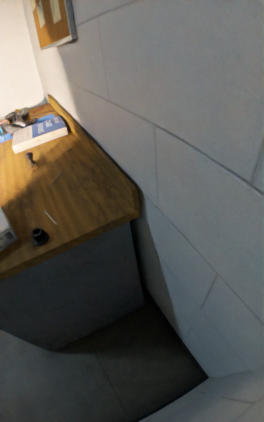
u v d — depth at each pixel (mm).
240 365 407
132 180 570
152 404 722
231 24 144
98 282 712
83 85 619
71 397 748
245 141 201
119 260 695
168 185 398
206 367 688
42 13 668
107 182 664
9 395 717
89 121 728
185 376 807
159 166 399
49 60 1014
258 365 330
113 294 824
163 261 617
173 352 900
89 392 770
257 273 260
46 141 943
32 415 658
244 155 210
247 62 154
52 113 1280
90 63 486
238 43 150
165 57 245
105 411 702
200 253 390
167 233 500
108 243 612
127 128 457
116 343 953
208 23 164
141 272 1000
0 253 487
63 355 906
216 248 333
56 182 690
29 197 646
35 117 1276
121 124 477
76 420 663
